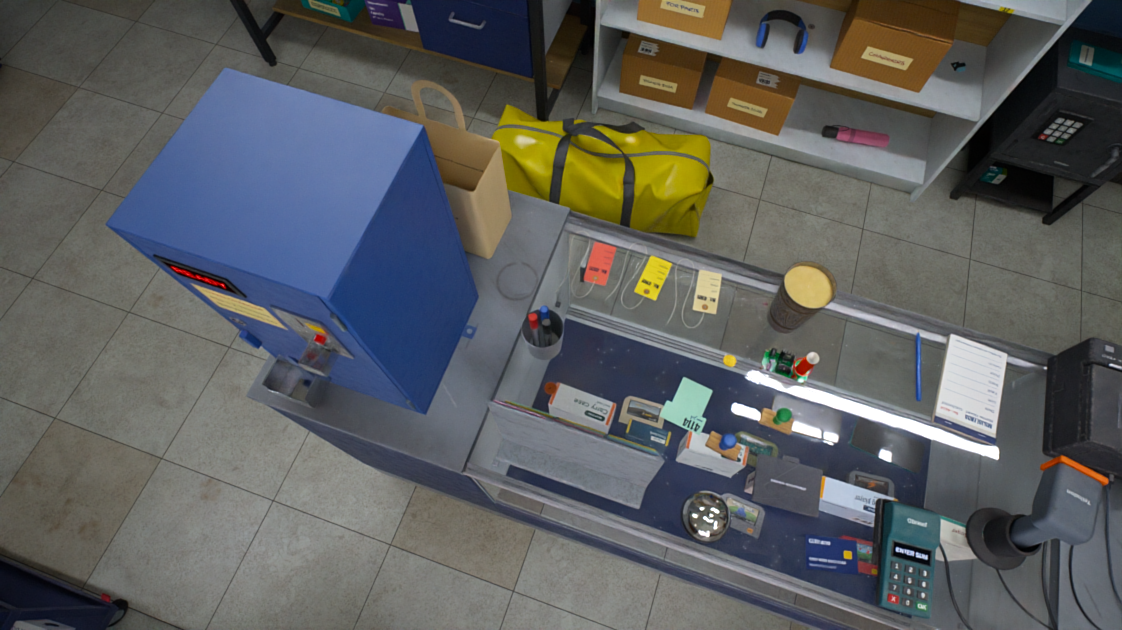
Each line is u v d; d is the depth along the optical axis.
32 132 2.519
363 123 0.775
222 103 0.784
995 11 2.054
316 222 0.716
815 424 1.385
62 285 2.247
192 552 1.893
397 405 1.137
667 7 2.107
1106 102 1.907
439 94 2.633
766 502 1.066
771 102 2.314
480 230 1.163
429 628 1.820
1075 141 2.061
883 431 1.381
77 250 2.305
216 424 2.052
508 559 1.899
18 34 2.731
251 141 0.761
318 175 0.742
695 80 2.352
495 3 1.970
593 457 0.982
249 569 1.876
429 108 2.602
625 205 2.164
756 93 2.304
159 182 0.735
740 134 2.448
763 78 2.302
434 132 1.143
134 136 2.519
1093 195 2.477
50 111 2.563
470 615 1.836
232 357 2.147
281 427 2.052
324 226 0.714
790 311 1.112
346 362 0.946
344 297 0.713
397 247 0.807
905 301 2.275
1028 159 2.182
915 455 1.361
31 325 2.182
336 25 2.569
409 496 1.970
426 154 0.807
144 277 2.265
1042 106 1.988
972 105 2.059
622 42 2.635
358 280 0.733
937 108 2.054
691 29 2.155
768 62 2.122
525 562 1.897
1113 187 2.494
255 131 0.767
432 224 0.895
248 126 0.770
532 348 1.121
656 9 2.128
